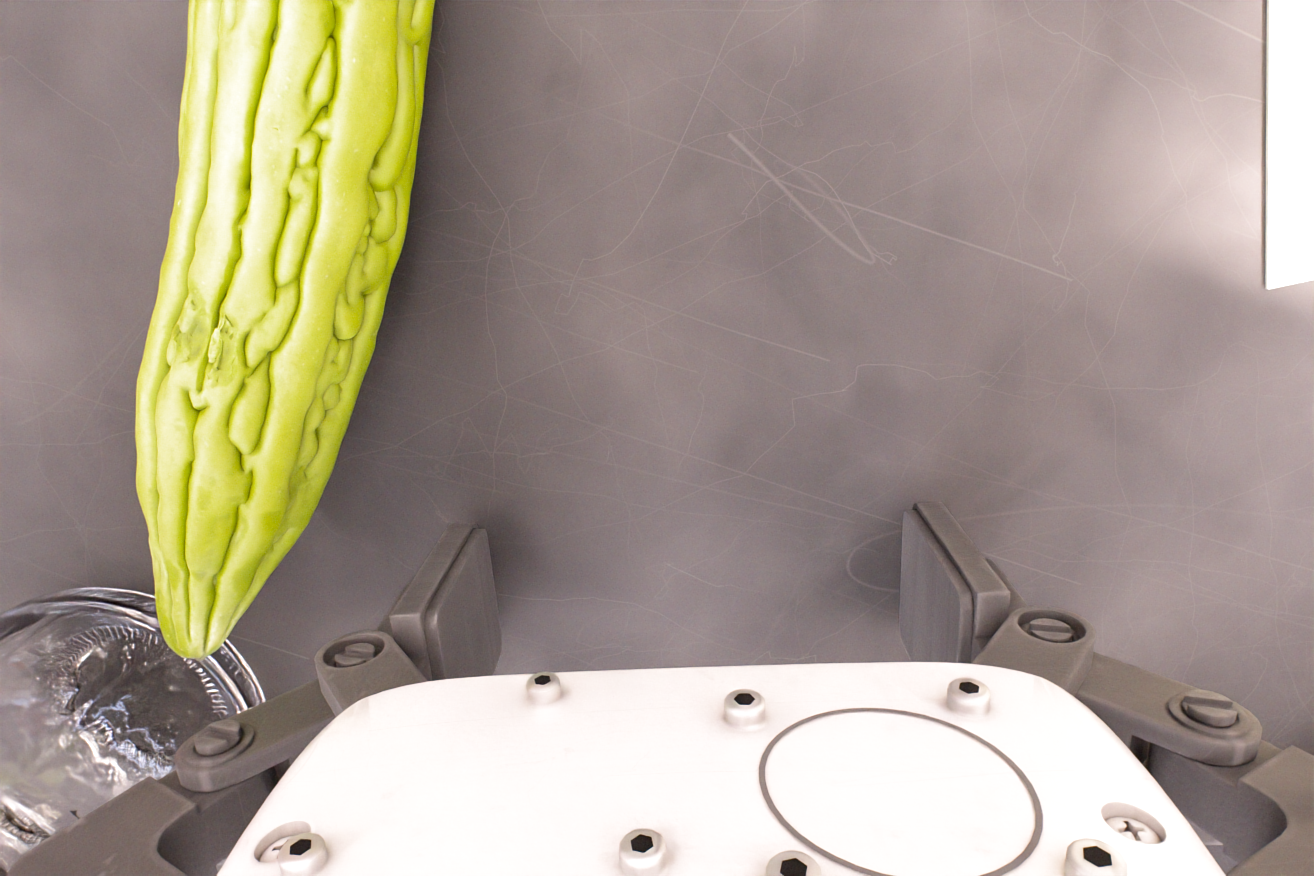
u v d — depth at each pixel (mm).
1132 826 79
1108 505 171
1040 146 149
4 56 151
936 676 103
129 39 149
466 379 168
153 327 131
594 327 163
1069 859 70
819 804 80
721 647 186
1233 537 172
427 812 83
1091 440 167
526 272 160
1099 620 180
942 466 170
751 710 92
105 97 153
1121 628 180
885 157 151
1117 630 181
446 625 143
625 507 176
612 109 150
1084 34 143
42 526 183
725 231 156
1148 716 112
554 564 181
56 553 185
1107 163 150
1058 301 158
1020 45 144
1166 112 147
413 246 159
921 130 149
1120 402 164
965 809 79
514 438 172
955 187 152
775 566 179
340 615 187
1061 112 147
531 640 187
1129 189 151
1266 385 162
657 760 88
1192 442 166
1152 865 73
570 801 82
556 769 87
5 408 174
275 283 128
